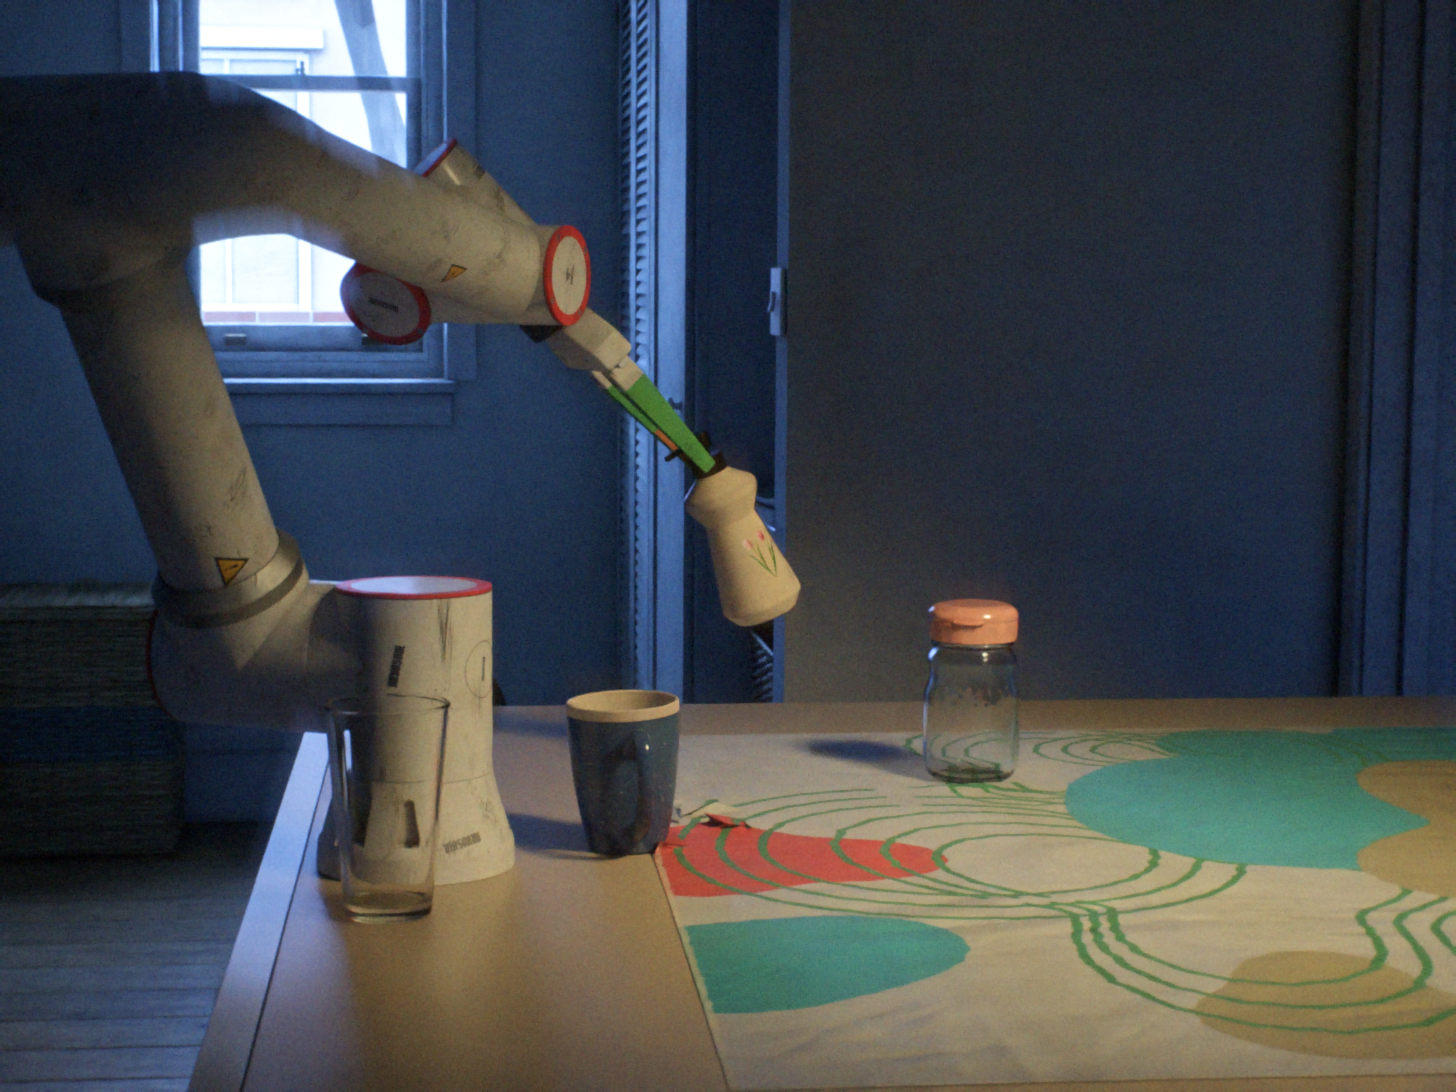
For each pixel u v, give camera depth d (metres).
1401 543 3.217
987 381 3.179
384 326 2.048
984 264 3.163
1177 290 3.196
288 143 1.653
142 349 1.749
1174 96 3.169
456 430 5.894
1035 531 3.207
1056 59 3.146
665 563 4.847
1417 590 3.213
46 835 5.513
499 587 5.945
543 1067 1.428
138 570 5.841
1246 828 2.051
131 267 1.706
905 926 1.738
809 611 3.183
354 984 1.590
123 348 1.746
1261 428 3.228
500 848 1.882
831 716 2.558
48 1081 4.019
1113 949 1.682
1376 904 1.806
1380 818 2.091
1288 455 3.236
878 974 1.619
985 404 3.182
